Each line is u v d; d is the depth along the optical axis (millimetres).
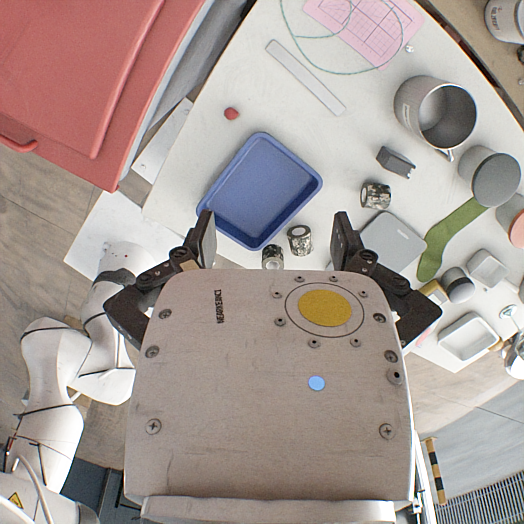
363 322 109
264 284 126
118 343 571
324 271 135
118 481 5698
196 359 95
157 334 105
